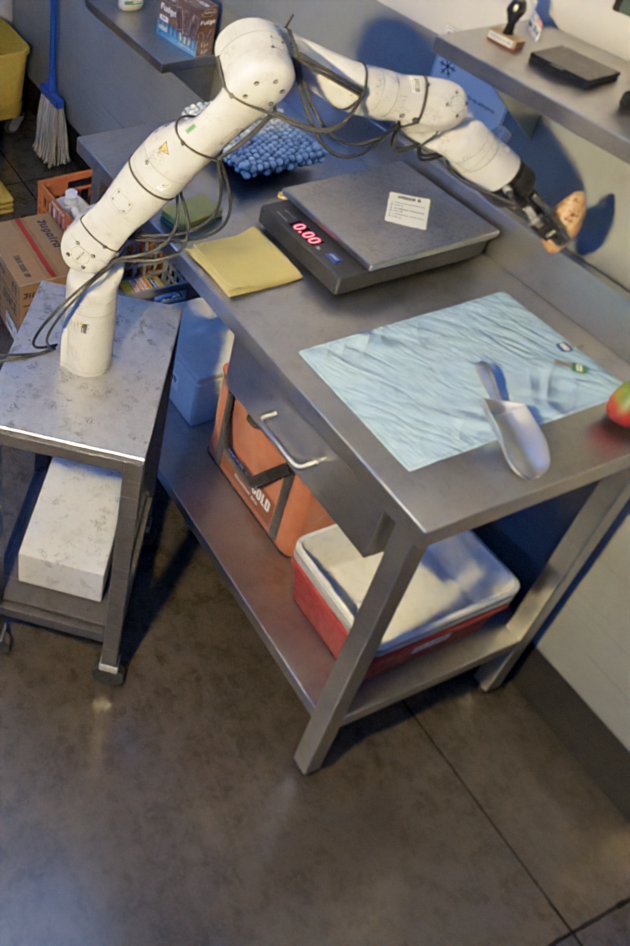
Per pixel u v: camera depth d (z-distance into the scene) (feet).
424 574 6.252
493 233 5.552
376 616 4.803
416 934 5.412
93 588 6.232
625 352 4.990
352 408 4.703
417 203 5.786
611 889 5.604
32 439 5.109
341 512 4.773
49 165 12.096
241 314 5.289
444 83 4.168
